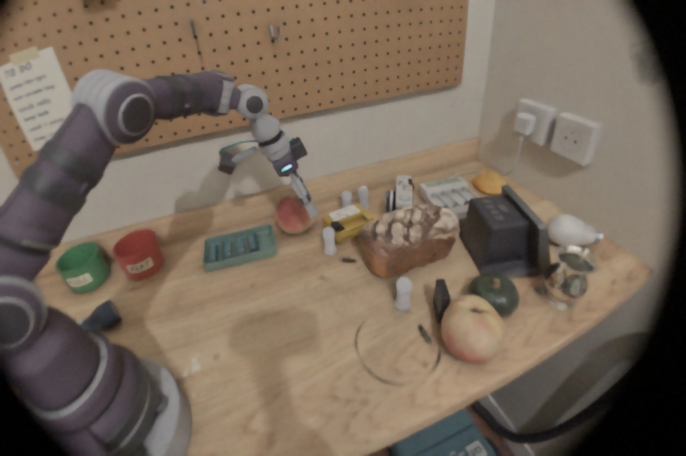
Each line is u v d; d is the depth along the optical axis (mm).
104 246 621
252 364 425
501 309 420
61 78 458
